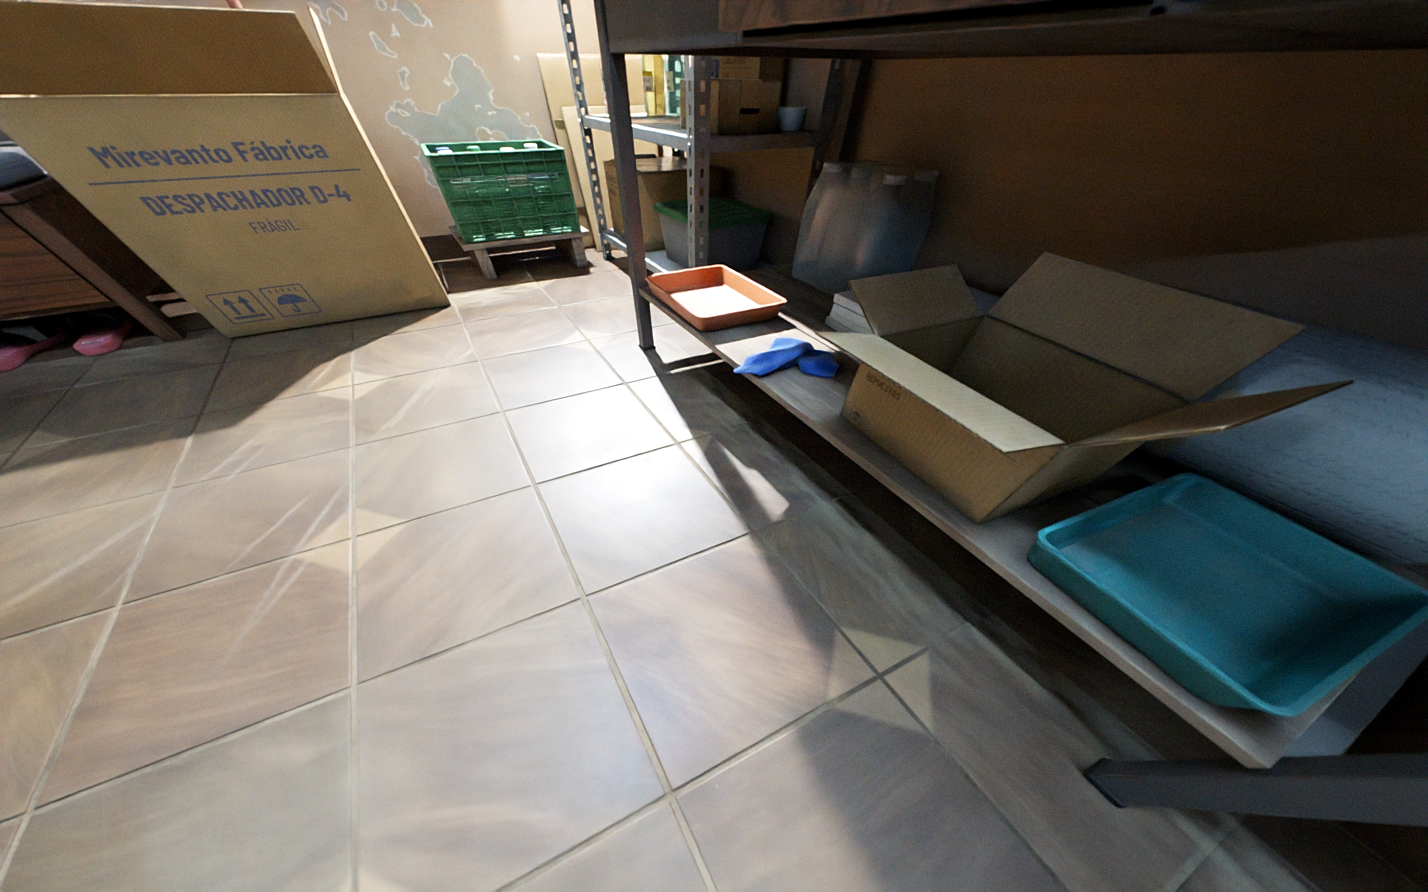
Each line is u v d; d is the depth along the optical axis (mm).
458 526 708
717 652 557
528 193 1405
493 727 492
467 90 1375
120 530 697
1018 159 736
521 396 992
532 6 1300
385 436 880
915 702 514
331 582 630
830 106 962
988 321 570
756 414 946
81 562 652
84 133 840
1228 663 368
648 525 712
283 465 814
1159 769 397
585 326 1267
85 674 533
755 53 765
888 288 541
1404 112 444
